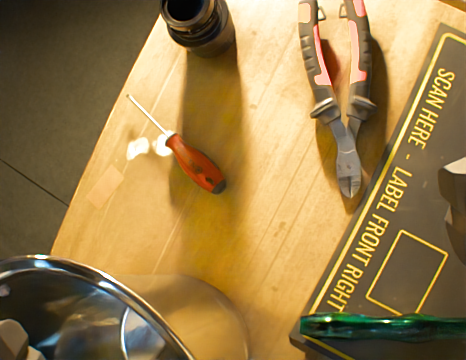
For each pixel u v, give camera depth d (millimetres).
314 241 403
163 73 454
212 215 430
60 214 1407
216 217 429
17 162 1472
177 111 447
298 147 412
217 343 289
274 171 417
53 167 1426
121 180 459
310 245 403
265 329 409
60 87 1440
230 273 422
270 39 425
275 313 408
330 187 402
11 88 1504
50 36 1470
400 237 380
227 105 433
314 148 408
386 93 393
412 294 374
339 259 393
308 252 403
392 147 386
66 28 1453
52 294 317
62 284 309
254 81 427
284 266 408
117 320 440
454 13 378
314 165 407
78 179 1395
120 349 444
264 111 423
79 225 470
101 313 409
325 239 400
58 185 1416
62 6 1466
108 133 467
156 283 311
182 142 423
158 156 449
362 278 387
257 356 410
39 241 1426
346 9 381
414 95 383
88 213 467
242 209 422
